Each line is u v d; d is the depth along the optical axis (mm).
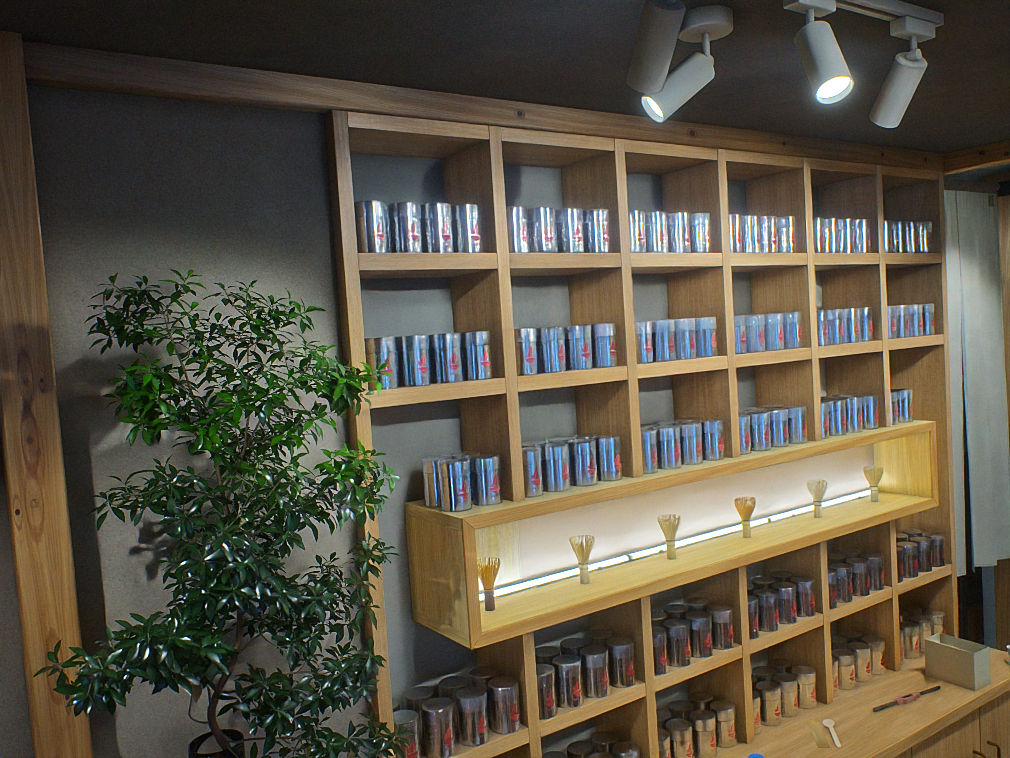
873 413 2603
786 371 2496
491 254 1801
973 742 2494
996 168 3159
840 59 1215
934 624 2859
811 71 1230
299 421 1480
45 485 1300
